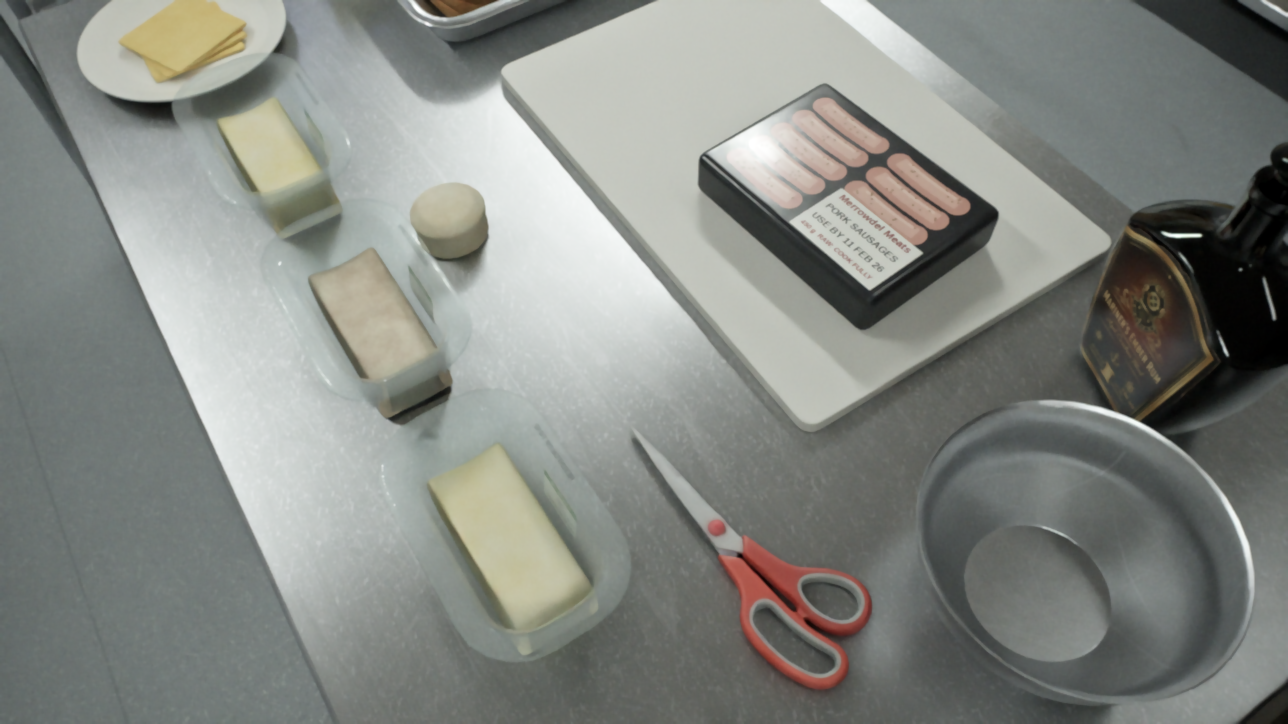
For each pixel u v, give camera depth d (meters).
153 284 0.772
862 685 0.586
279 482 0.671
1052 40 2.285
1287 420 0.680
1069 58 2.249
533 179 0.826
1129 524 0.610
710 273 0.749
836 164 0.755
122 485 1.690
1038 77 2.215
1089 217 0.788
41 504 1.673
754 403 0.698
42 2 1.573
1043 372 0.707
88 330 1.878
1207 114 2.136
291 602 0.623
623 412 0.696
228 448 0.687
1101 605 0.606
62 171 2.120
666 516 0.650
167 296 0.765
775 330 0.718
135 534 1.638
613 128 0.841
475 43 0.927
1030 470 0.628
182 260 0.785
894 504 0.651
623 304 0.750
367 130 0.864
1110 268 0.649
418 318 0.703
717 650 0.600
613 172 0.812
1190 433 0.676
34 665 1.518
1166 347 0.606
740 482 0.663
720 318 0.725
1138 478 0.604
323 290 0.713
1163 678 0.541
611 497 0.659
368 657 0.602
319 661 0.602
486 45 0.925
